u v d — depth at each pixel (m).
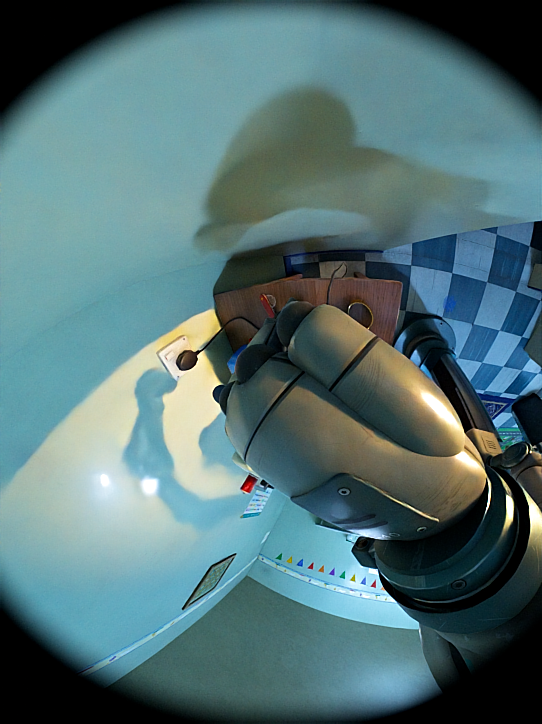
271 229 0.190
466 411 0.310
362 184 0.055
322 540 1.288
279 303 0.320
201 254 0.235
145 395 0.258
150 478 0.237
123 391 0.208
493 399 0.467
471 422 0.264
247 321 0.386
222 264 0.411
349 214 0.127
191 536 0.303
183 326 0.340
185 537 0.277
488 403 0.515
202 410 0.427
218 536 0.451
